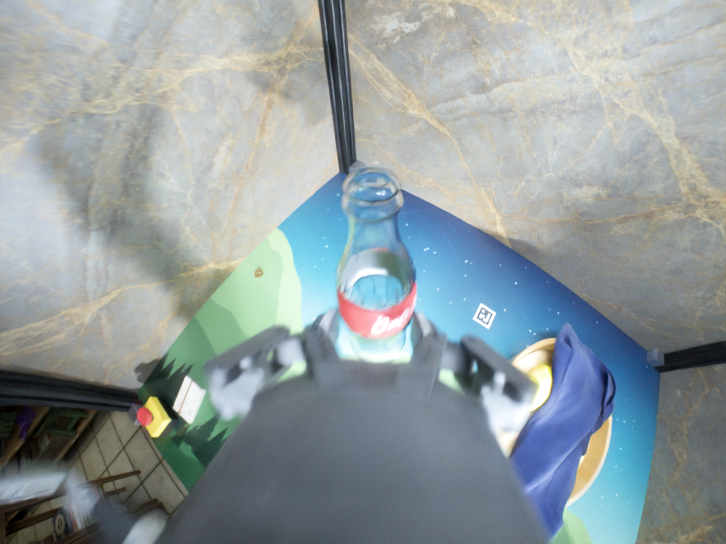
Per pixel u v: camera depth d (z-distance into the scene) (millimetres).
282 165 523
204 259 467
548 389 295
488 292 501
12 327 128
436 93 387
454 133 436
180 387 415
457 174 512
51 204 148
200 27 190
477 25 227
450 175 528
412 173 601
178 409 377
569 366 297
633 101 149
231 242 515
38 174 121
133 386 380
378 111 508
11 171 94
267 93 373
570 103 226
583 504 209
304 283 538
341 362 84
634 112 157
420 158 547
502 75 274
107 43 116
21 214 117
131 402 347
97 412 910
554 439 254
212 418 385
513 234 519
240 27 236
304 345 126
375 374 90
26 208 120
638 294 309
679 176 149
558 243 433
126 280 308
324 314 168
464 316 478
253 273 558
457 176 516
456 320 476
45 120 105
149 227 317
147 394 397
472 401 69
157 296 388
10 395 117
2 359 117
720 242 132
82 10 79
